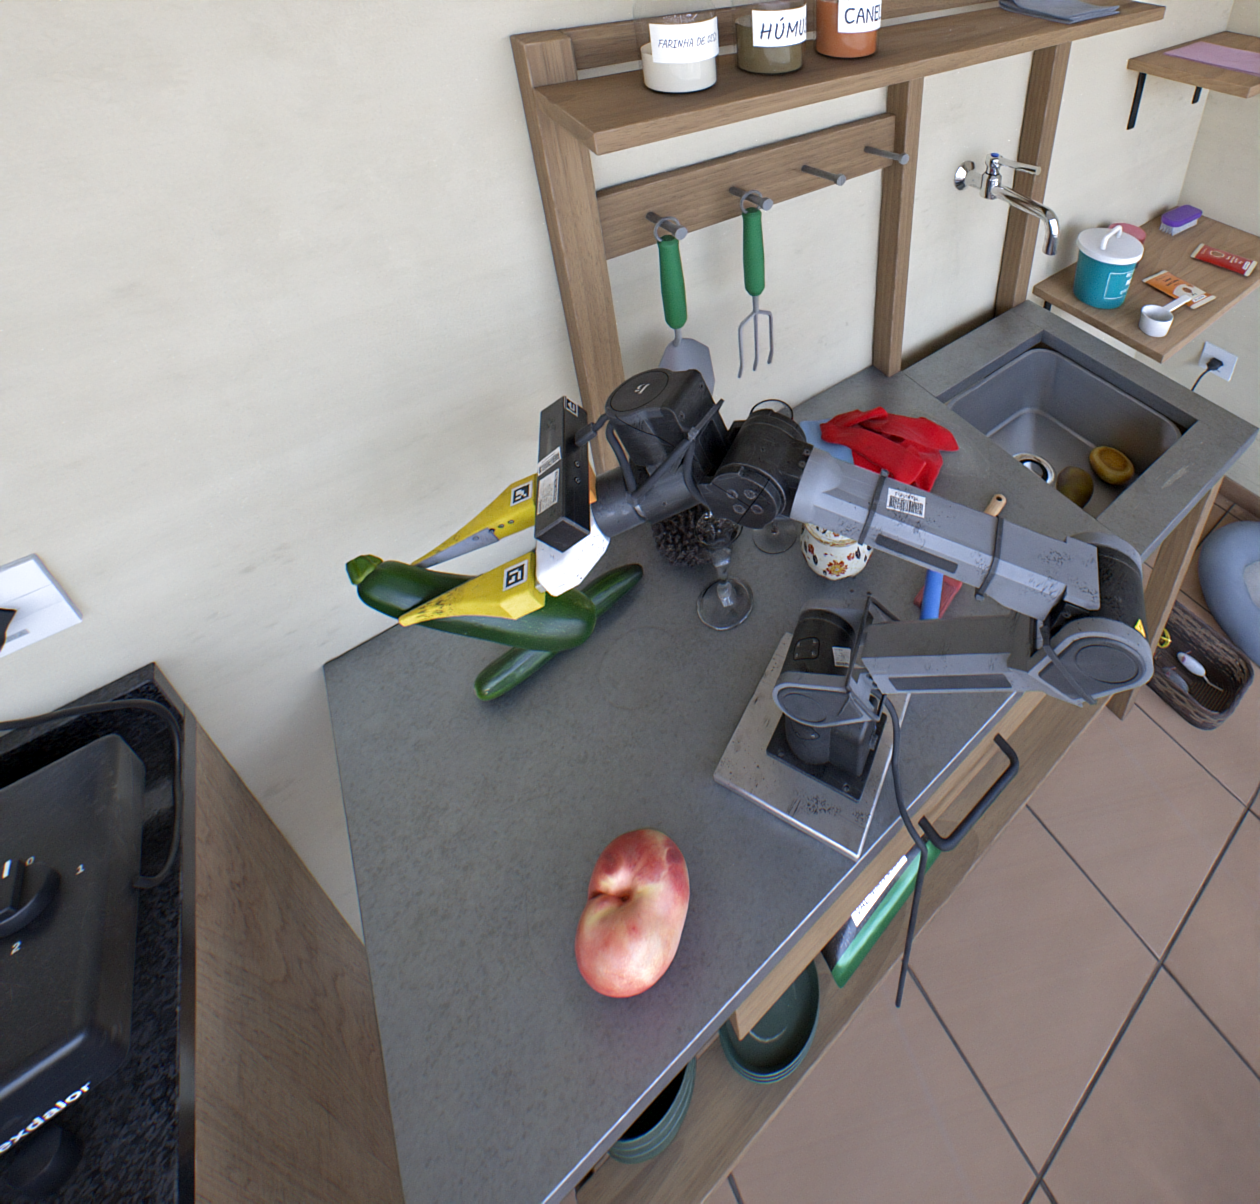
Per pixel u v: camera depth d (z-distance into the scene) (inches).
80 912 18.97
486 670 28.61
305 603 28.61
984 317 56.12
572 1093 19.87
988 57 31.75
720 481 20.38
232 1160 19.84
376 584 20.92
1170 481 39.63
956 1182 37.99
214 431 24.17
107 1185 17.29
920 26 34.66
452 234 26.82
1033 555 19.82
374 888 23.68
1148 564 71.26
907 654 22.95
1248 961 45.75
